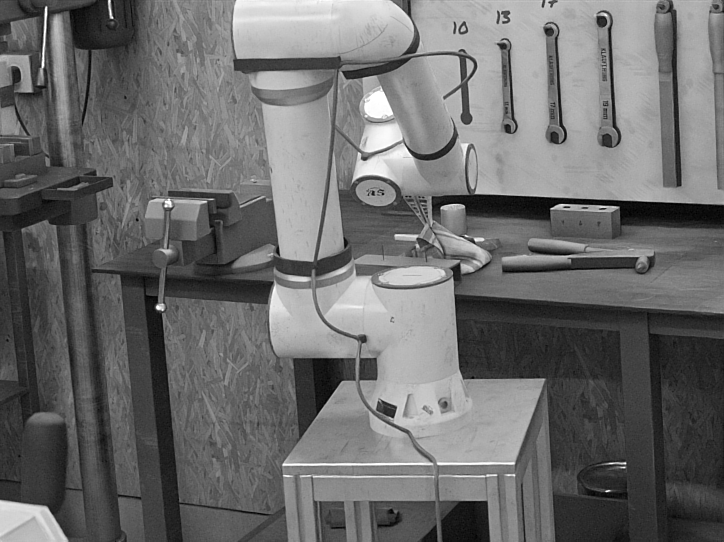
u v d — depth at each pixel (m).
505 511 2.300
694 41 3.042
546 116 3.179
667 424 3.406
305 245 2.385
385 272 2.456
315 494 2.323
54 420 1.533
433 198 3.469
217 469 3.861
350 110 3.575
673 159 3.068
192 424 3.868
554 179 3.193
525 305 2.787
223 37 3.669
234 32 2.301
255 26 2.297
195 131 3.736
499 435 2.383
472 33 3.211
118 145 3.823
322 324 2.403
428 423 2.390
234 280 2.949
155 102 3.765
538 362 3.497
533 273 2.878
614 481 3.200
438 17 3.233
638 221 3.190
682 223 3.157
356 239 3.171
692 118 3.067
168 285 3.062
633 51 3.091
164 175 3.787
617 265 2.876
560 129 3.157
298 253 2.390
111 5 3.572
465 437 2.382
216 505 3.878
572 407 3.483
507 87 3.190
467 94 3.235
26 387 3.892
